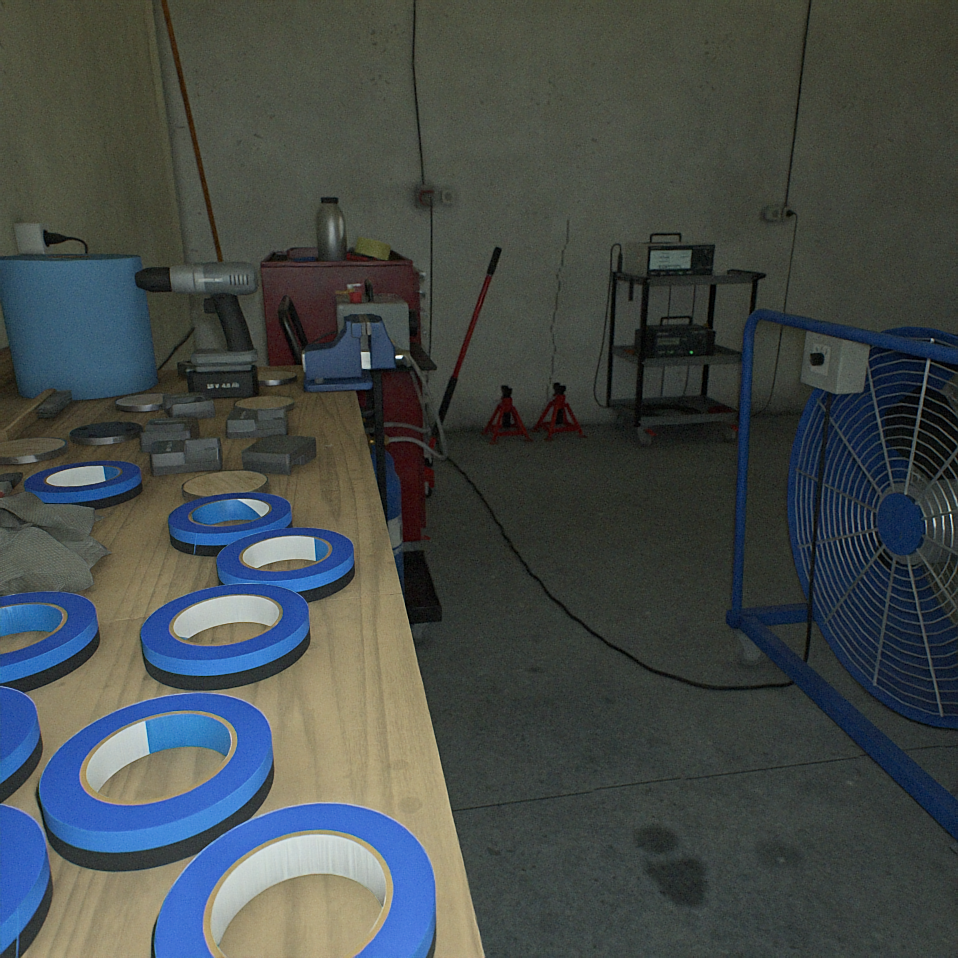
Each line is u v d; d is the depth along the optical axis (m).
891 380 1.906
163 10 3.434
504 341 4.461
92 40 2.586
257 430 1.205
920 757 1.843
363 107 3.975
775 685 2.094
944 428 1.848
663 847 1.582
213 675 0.566
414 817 0.450
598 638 2.344
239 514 0.882
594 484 3.664
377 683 0.577
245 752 0.466
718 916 1.432
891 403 1.975
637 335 4.249
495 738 1.903
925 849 1.584
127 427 1.228
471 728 1.940
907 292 4.833
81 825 0.414
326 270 2.359
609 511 3.334
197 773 0.487
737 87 4.286
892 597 2.018
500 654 2.261
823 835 1.615
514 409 4.356
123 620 0.670
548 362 4.545
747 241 4.551
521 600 2.574
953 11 4.383
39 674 0.575
